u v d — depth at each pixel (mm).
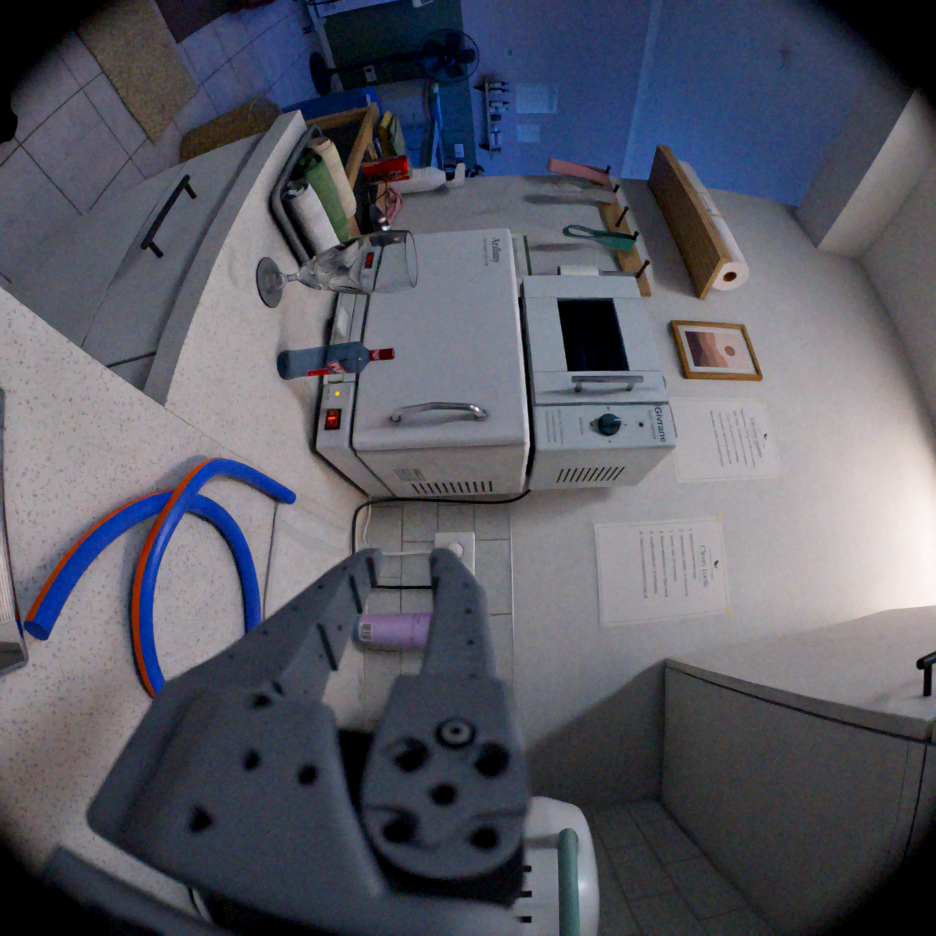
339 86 2436
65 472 194
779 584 738
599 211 1113
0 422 129
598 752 681
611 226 1067
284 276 454
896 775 151
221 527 363
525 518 844
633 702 706
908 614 509
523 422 563
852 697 247
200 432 348
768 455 829
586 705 715
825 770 236
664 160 980
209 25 938
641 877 382
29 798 107
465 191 1189
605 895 357
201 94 1087
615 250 1039
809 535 760
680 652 726
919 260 714
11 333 143
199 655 316
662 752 663
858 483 777
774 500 796
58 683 162
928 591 654
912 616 479
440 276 661
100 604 214
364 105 1449
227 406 392
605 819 580
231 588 383
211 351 360
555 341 659
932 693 174
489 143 2981
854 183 737
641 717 694
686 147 2103
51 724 146
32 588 159
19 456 157
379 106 1626
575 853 201
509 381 584
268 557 464
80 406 207
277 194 422
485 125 2918
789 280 986
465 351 607
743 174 1598
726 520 797
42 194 582
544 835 249
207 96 1128
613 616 764
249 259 412
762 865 268
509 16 1902
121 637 228
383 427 580
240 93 1341
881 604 676
